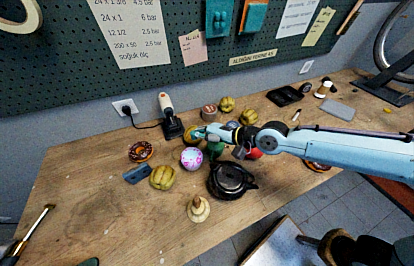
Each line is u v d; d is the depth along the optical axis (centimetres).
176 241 40.7
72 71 43.1
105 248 39.3
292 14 59.2
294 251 93.1
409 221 121.4
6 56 35.4
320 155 24.7
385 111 82.7
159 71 54.1
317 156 25.1
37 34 34.8
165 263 37.6
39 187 49.6
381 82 92.4
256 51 65.9
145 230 42.3
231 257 102.9
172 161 57.7
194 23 47.0
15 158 58.6
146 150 56.2
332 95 93.0
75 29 36.8
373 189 138.9
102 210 45.4
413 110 84.6
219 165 48.3
